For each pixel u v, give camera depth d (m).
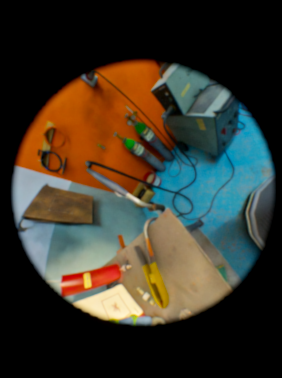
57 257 0.346
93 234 0.639
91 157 0.870
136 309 0.169
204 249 0.475
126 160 1.105
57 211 0.495
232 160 0.649
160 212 0.301
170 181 1.208
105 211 0.943
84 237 0.567
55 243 0.393
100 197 1.073
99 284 0.221
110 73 0.417
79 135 0.667
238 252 0.456
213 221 0.692
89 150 0.811
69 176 0.867
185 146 0.968
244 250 0.428
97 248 0.567
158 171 1.443
